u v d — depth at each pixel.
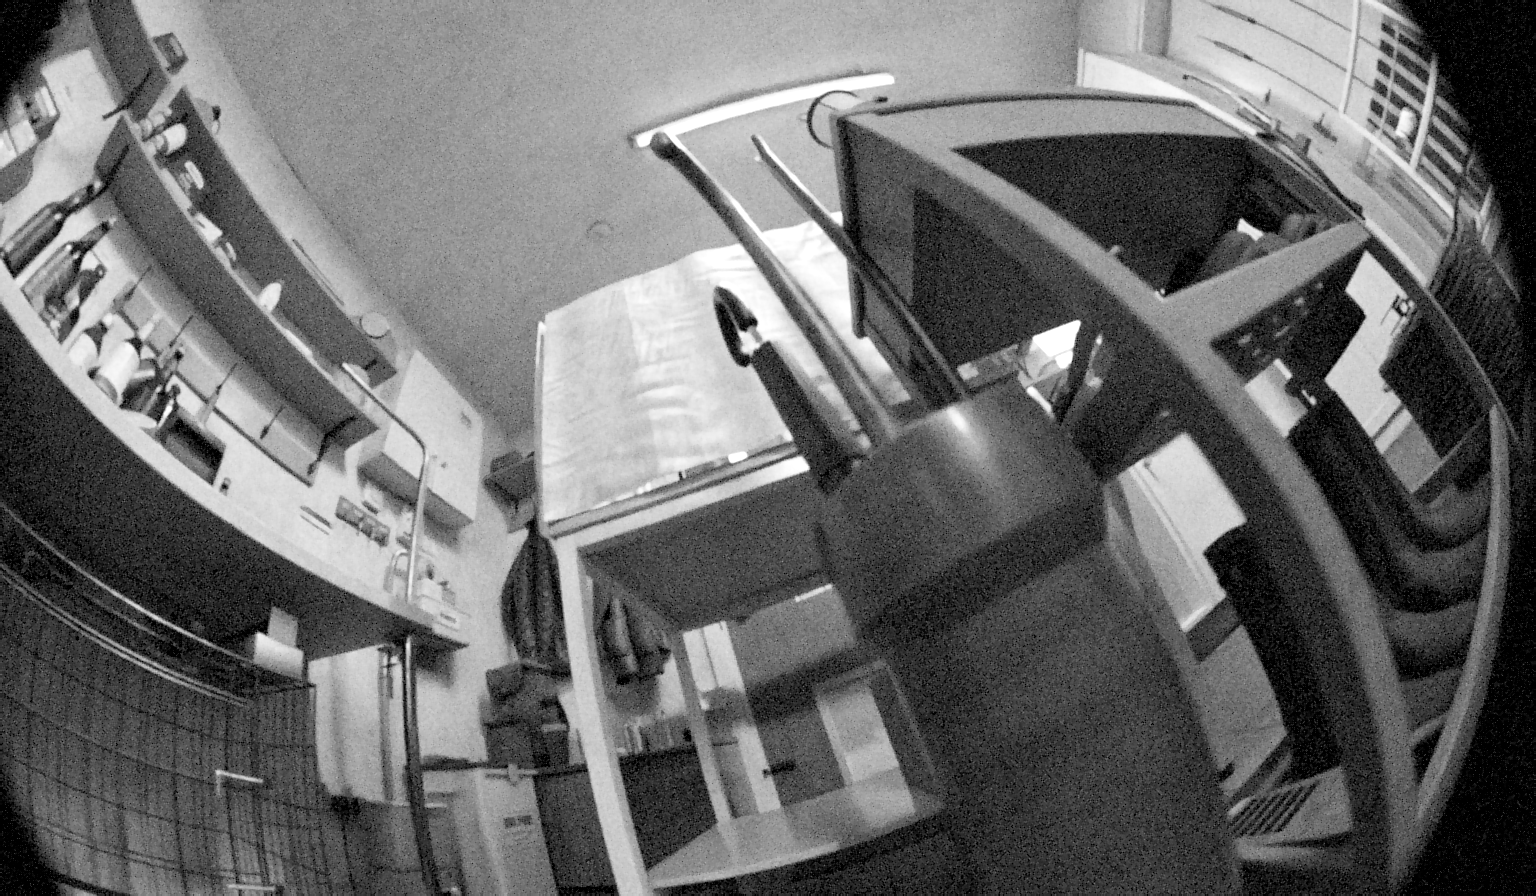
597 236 1.905
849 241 0.497
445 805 0.834
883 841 0.897
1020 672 0.170
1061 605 0.174
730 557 0.948
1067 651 0.162
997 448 0.212
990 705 0.174
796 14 1.323
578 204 1.792
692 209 1.969
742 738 1.480
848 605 0.259
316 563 0.578
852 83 1.550
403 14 0.882
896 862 0.717
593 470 0.759
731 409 0.768
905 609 0.215
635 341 0.911
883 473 0.239
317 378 1.062
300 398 1.081
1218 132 0.317
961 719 0.184
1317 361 0.360
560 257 1.965
